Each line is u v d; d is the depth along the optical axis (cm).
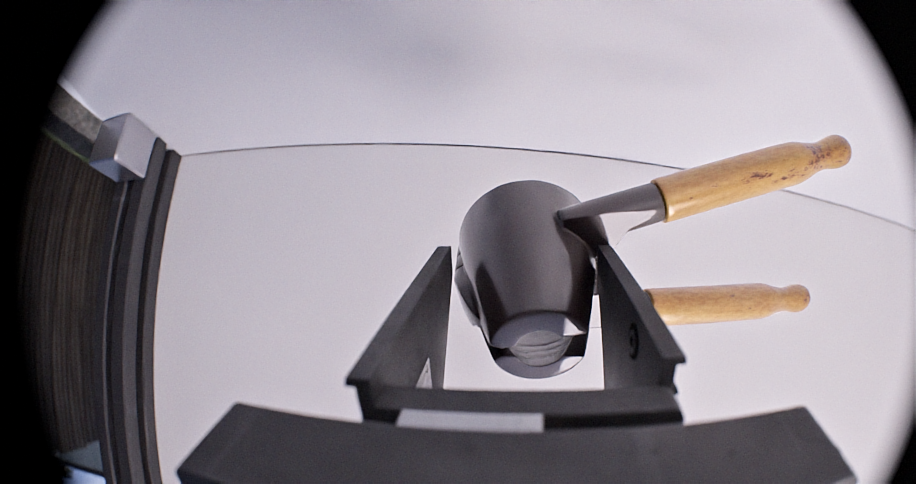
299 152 27.6
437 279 11.7
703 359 27.5
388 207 27.4
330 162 27.6
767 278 29.2
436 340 11.5
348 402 25.0
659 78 19.0
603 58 18.1
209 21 13.5
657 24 14.9
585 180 29.0
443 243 27.3
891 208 29.3
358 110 23.5
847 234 31.5
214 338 24.8
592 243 13.3
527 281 11.6
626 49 17.1
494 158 28.7
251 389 24.5
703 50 15.9
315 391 24.9
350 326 25.9
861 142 19.5
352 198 27.3
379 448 5.1
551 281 11.5
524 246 12.4
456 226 27.6
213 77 17.9
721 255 29.1
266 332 25.2
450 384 25.8
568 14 15.2
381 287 26.5
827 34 11.5
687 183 12.3
